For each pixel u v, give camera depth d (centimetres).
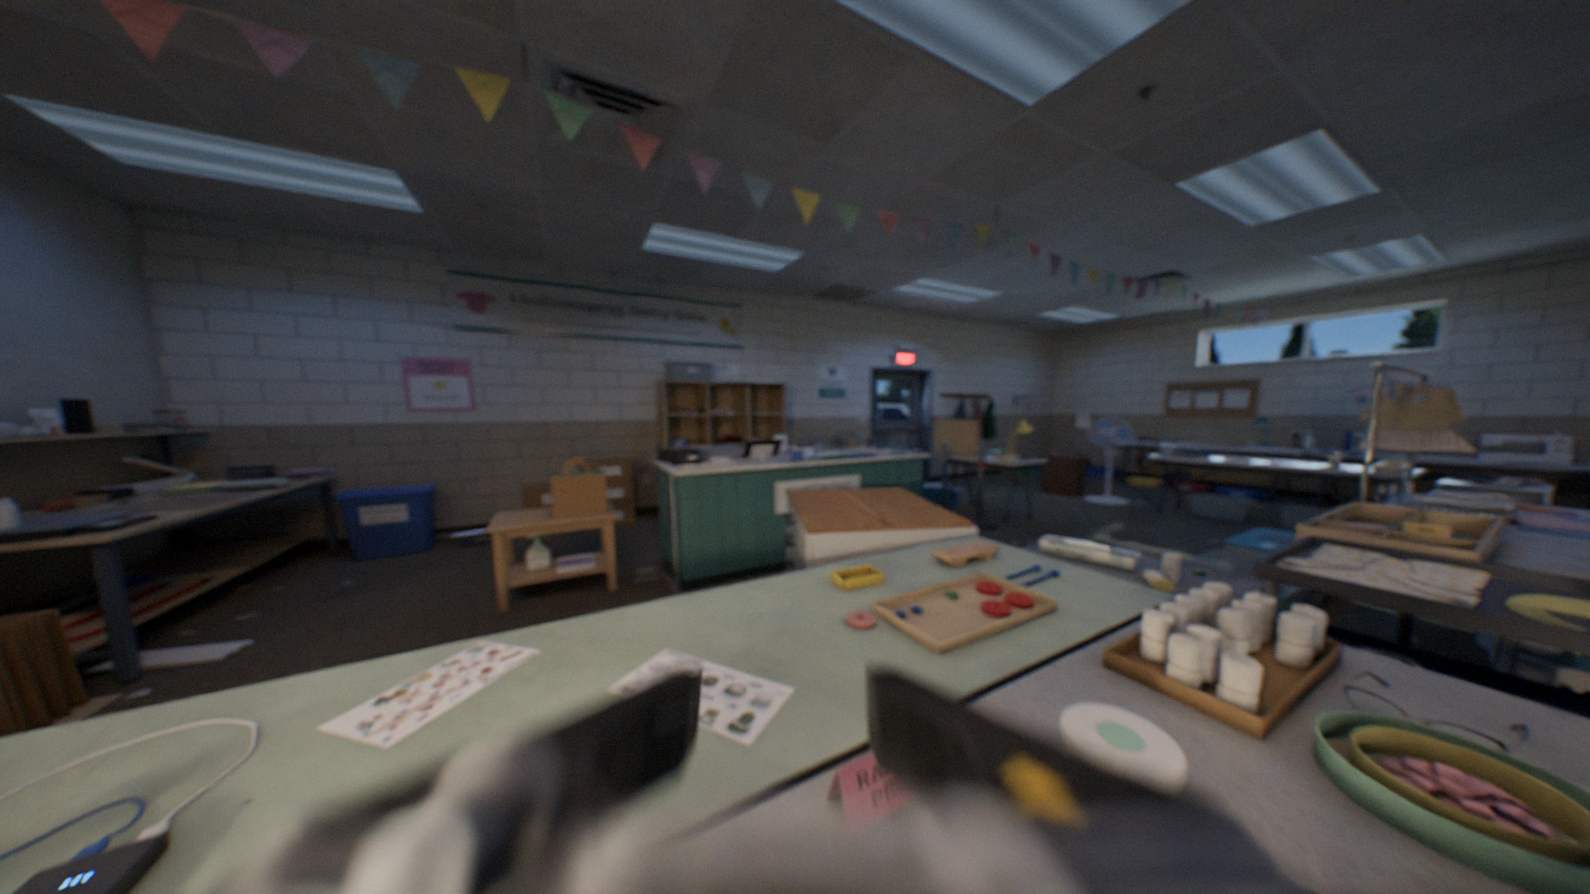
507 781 5.8
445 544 330.2
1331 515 151.8
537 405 373.8
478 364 351.4
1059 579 113.3
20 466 200.1
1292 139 202.6
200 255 277.1
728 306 445.5
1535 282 366.0
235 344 287.7
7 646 130.1
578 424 390.4
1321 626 75.2
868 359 539.8
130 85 166.3
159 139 198.5
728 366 450.8
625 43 148.6
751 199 258.6
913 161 220.0
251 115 183.5
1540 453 368.8
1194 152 213.5
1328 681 70.5
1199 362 565.9
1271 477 510.5
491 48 150.3
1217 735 58.9
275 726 61.6
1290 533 259.4
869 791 47.7
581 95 173.7
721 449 278.4
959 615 93.0
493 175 231.0
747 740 58.4
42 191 216.7
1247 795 49.8
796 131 195.9
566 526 228.4
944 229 302.5
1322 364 471.0
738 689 69.1
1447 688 68.5
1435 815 43.2
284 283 295.9
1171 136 201.0
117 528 163.3
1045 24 141.7
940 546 141.3
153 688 158.6
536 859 5.6
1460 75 164.9
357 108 179.3
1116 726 49.5
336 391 313.0
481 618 211.2
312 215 276.5
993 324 641.1
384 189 244.0
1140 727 49.4
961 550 126.9
